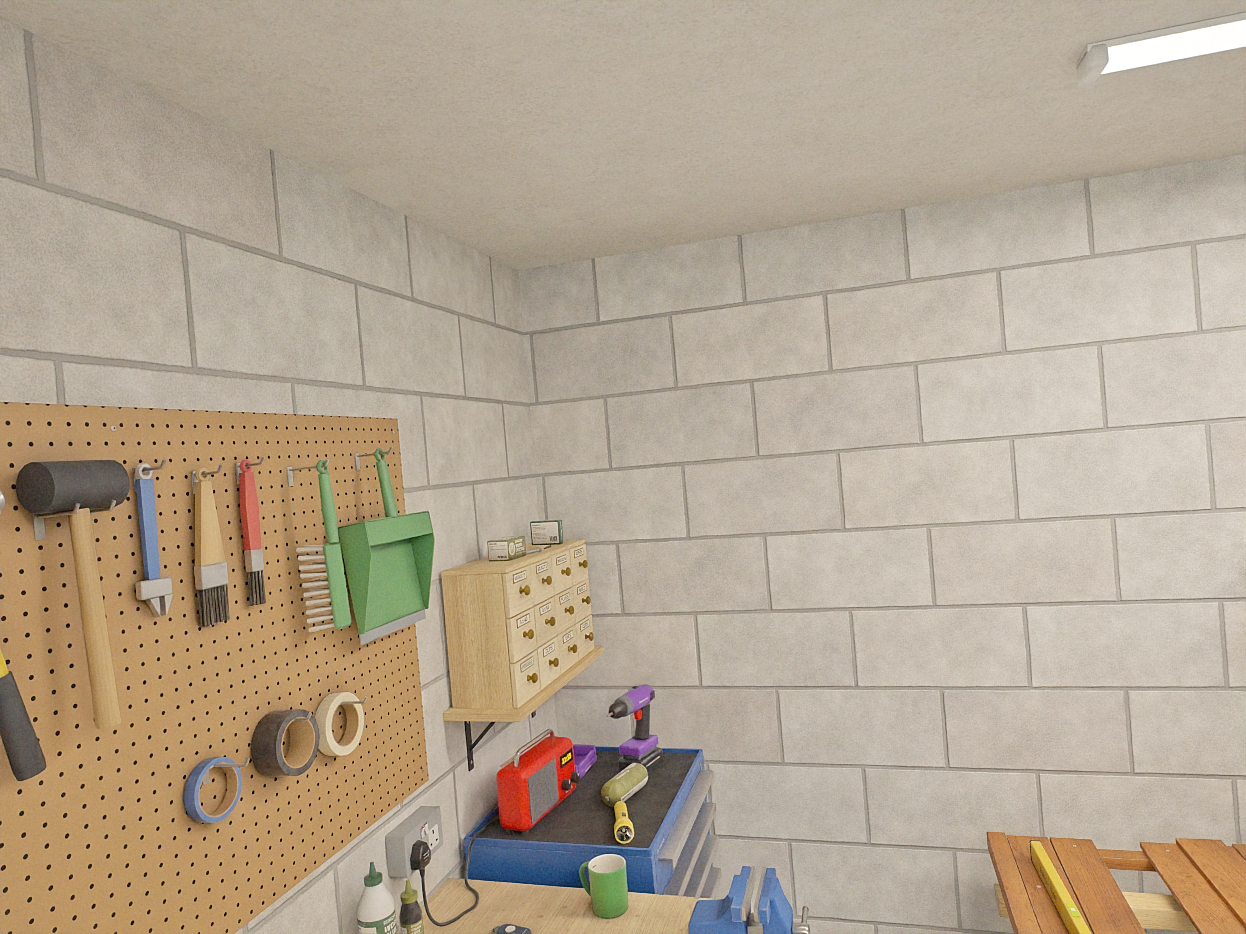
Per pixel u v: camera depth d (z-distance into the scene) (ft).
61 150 3.520
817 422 7.483
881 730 7.414
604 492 8.102
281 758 4.157
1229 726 6.625
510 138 4.951
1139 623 6.786
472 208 6.212
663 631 7.976
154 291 3.934
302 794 4.536
